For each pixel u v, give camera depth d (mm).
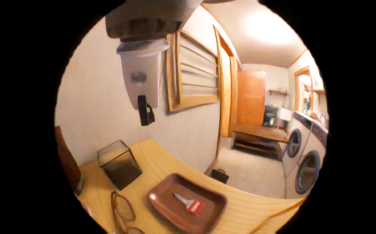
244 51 1511
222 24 694
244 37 900
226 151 1514
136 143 285
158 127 388
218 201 91
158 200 95
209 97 687
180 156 555
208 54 600
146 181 136
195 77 528
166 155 228
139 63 58
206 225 53
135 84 78
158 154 231
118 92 215
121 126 248
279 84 1668
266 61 1568
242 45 1245
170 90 380
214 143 1038
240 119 2850
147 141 303
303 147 318
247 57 1820
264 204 56
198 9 310
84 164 92
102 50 91
